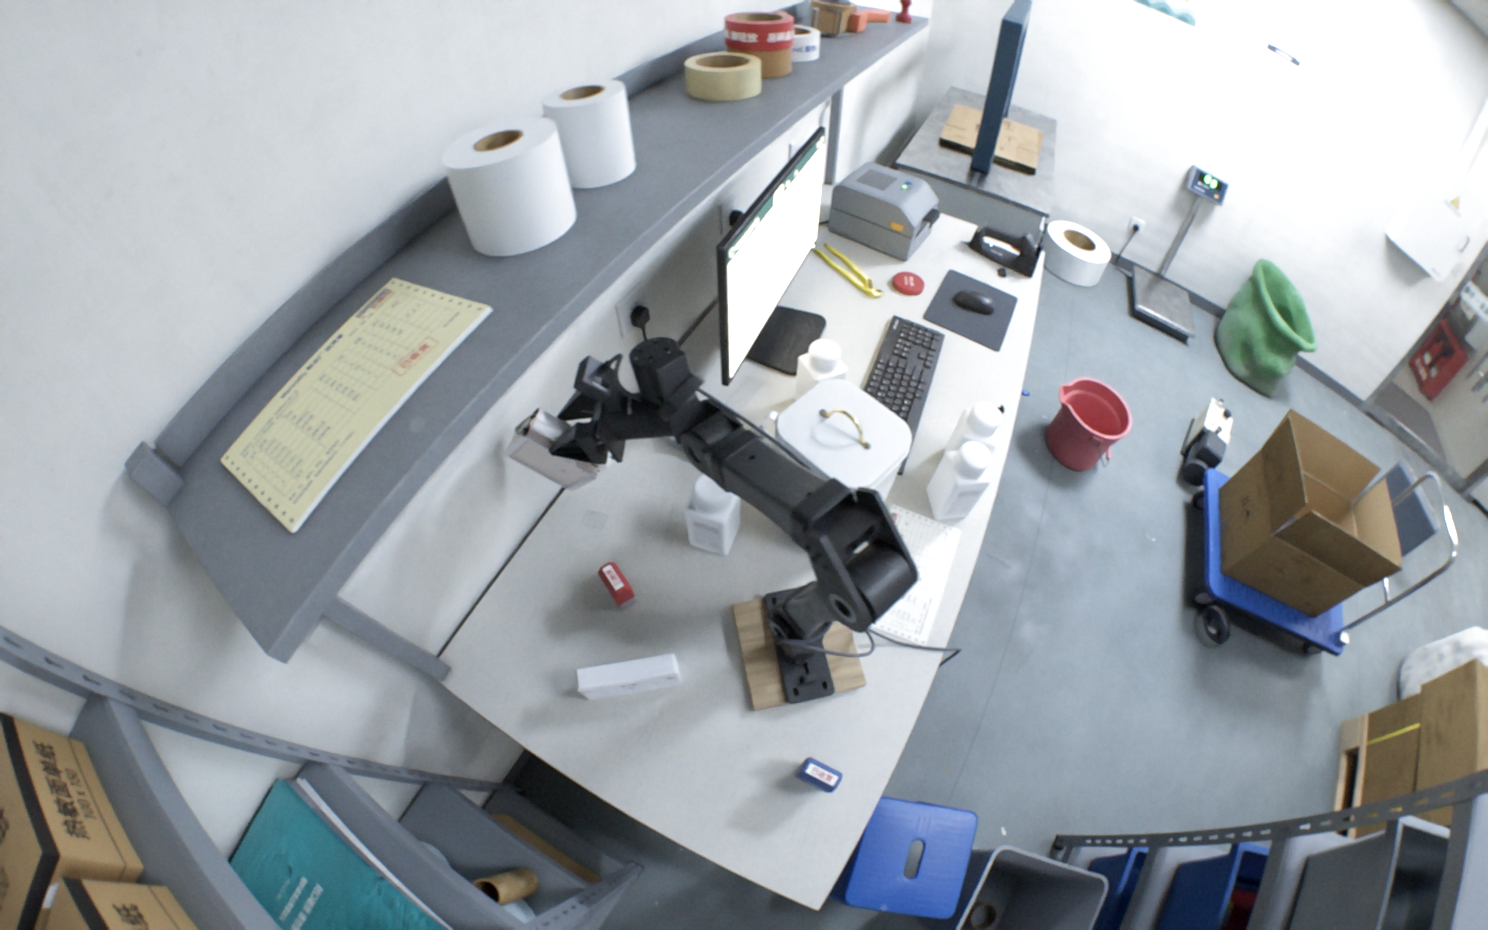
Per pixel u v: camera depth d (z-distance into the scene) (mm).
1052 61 2050
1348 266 1604
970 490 907
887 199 1325
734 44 715
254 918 243
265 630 295
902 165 1821
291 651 304
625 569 980
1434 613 1199
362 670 748
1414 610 1259
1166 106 1838
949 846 929
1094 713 1426
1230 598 1386
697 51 802
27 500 247
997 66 1442
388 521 357
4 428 215
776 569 965
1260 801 1094
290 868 522
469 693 859
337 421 387
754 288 1000
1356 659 1256
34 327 222
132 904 177
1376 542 1018
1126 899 977
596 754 800
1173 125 1886
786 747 794
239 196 359
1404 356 1553
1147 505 1825
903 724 797
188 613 443
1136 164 2185
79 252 240
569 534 1024
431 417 387
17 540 240
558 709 843
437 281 483
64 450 277
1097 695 1457
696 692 852
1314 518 1029
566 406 790
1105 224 2564
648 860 1319
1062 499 1875
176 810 281
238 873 501
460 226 538
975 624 1649
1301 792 1050
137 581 375
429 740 984
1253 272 1968
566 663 887
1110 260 2704
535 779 1459
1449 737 524
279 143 368
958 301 1314
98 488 318
